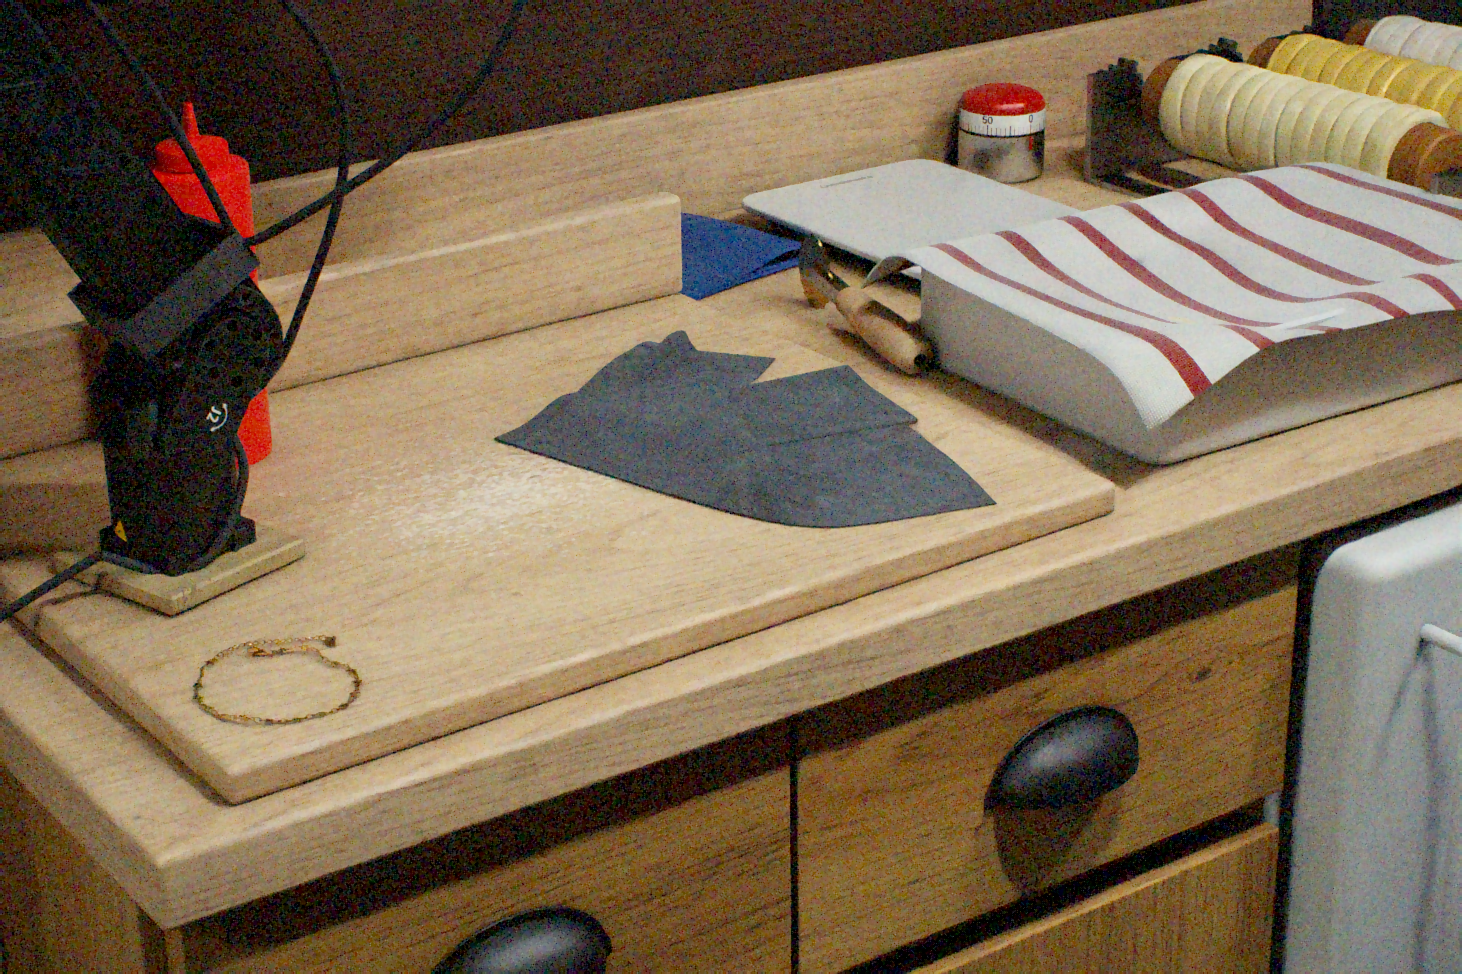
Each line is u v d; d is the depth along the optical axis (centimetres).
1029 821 140.8
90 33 160.1
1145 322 146.4
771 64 189.8
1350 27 221.7
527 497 138.1
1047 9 203.1
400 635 123.5
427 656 121.5
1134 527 137.9
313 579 129.3
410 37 172.6
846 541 132.4
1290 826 156.8
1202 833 157.4
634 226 163.6
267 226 168.6
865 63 194.6
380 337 155.3
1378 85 186.0
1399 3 224.3
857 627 127.7
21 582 129.4
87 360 144.8
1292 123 179.3
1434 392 154.9
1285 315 151.2
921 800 135.6
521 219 179.4
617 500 137.6
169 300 122.6
